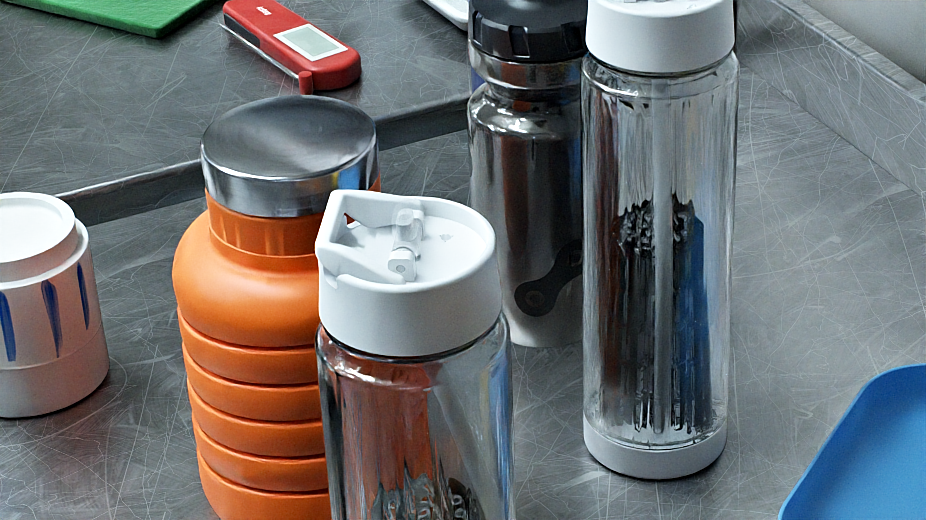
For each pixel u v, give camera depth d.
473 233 0.720
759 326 1.083
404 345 0.690
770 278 1.121
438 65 1.356
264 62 1.370
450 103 1.318
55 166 1.260
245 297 0.867
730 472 0.979
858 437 0.989
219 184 0.862
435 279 0.696
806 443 0.996
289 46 1.348
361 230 0.725
